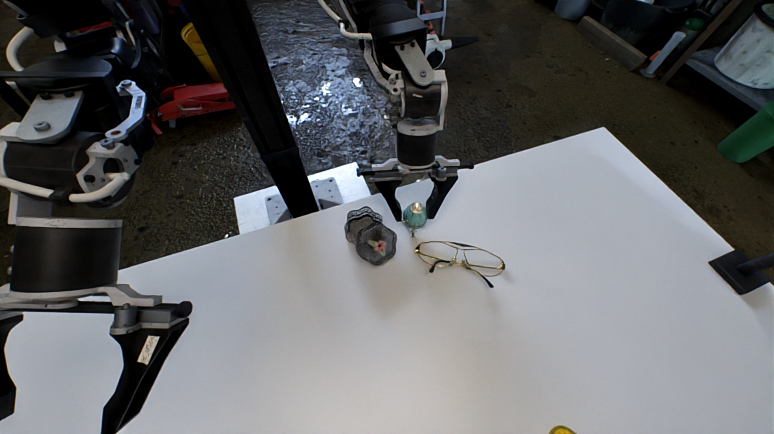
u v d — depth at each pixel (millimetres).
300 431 368
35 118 209
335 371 403
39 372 395
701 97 1850
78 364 401
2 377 228
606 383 402
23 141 196
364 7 384
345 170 883
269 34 2133
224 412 376
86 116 252
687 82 1930
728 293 471
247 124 430
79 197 207
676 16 1887
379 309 447
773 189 1477
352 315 442
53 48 1989
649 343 429
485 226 526
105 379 393
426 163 415
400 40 359
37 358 404
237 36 335
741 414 386
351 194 837
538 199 559
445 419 377
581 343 428
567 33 2221
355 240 507
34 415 371
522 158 613
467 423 375
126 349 217
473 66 1976
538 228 526
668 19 1888
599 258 498
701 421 381
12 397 230
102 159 221
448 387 396
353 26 399
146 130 318
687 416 384
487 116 1719
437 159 436
